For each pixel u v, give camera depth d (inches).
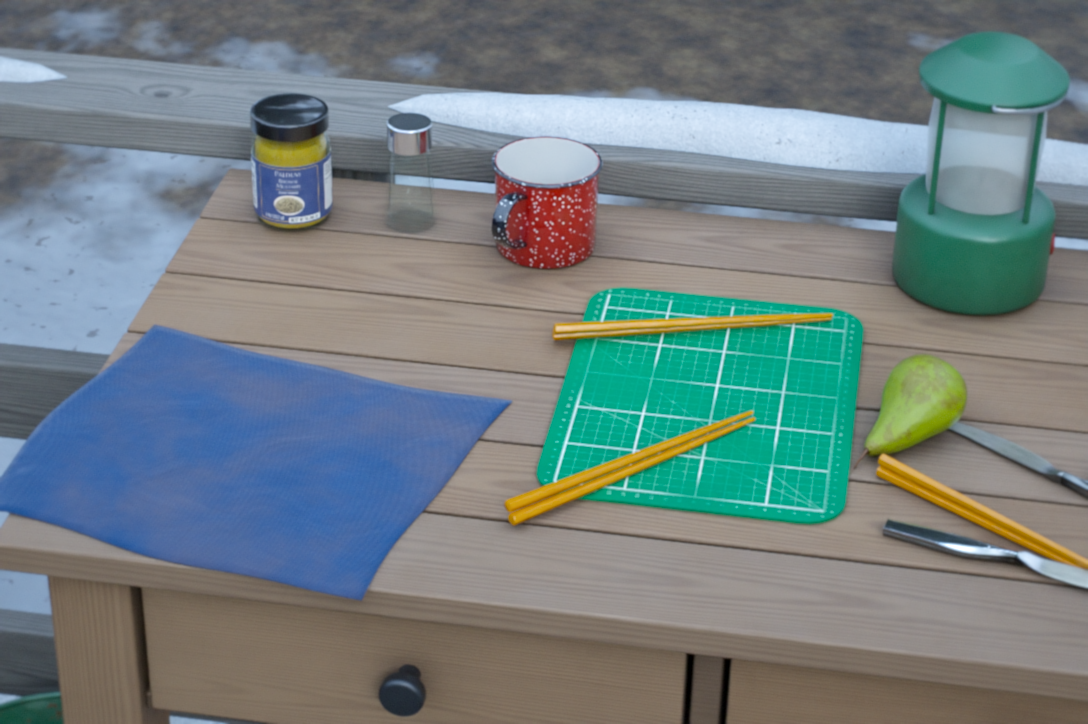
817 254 76.45
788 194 78.30
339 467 65.24
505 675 62.63
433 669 62.95
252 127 75.75
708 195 78.83
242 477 64.73
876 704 61.01
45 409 88.48
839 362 70.45
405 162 80.15
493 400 68.34
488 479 64.93
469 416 67.57
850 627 59.52
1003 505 64.31
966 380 69.89
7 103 81.68
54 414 67.25
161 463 65.25
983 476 65.51
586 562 61.69
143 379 68.99
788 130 78.81
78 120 81.49
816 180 77.87
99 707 65.31
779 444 66.53
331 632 62.89
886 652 58.82
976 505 63.28
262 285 74.02
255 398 68.22
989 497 64.64
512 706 63.15
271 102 76.51
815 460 65.86
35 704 90.56
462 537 62.55
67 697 65.32
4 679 95.99
